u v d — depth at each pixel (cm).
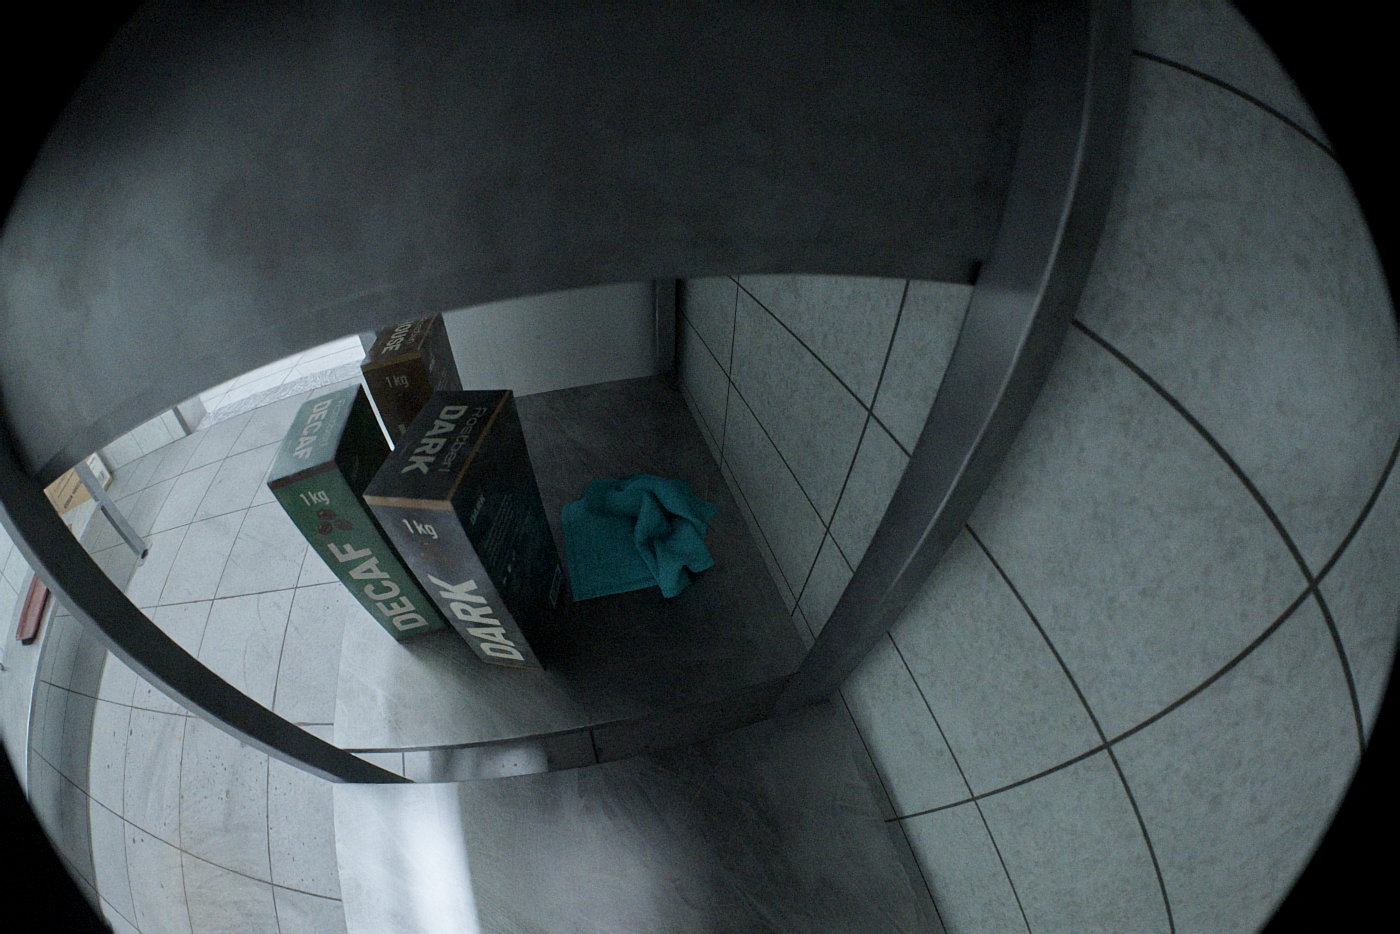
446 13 5.2
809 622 52.7
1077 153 8.3
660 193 10.3
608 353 86.0
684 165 9.9
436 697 40.4
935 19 7.0
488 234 9.8
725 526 59.4
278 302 8.5
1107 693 14.7
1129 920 6.8
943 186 11.6
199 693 16.5
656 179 10.0
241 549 72.0
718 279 61.2
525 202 9.5
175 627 53.1
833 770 36.7
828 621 35.1
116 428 7.5
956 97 9.1
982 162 11.0
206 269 6.6
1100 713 15.0
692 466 67.7
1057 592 18.8
